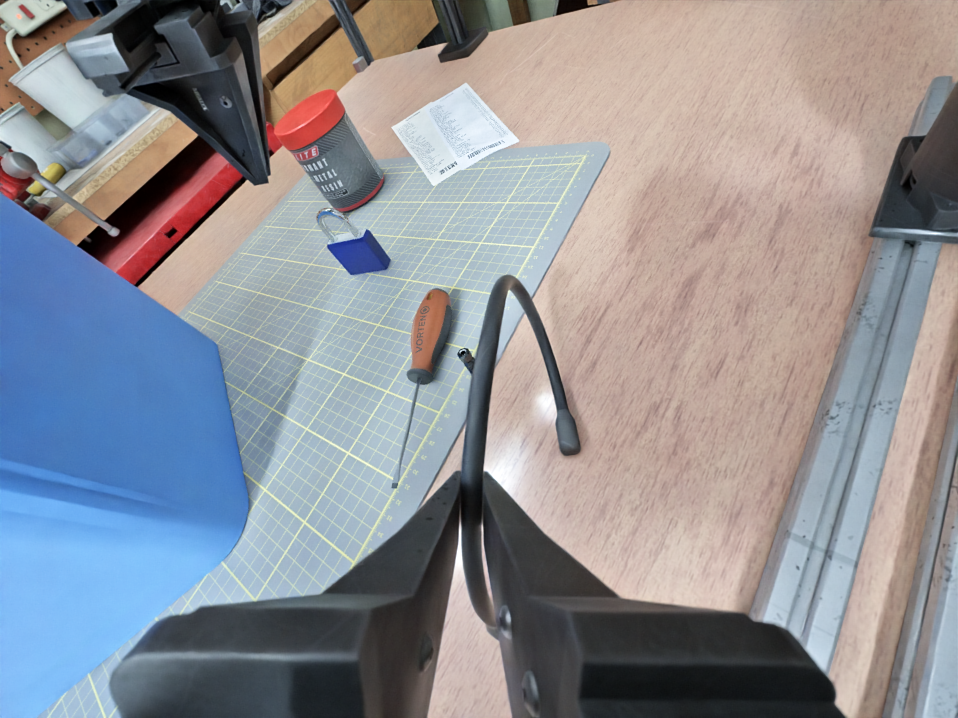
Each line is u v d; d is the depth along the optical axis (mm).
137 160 745
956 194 159
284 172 607
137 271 739
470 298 291
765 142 264
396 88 611
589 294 254
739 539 159
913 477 149
